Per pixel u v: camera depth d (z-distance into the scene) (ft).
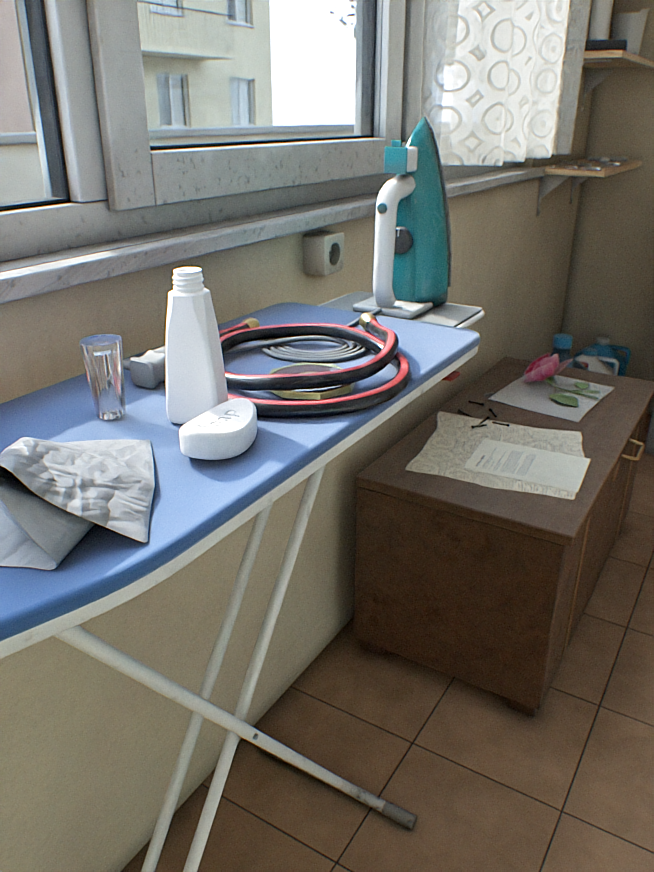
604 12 7.196
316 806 4.257
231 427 2.034
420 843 4.035
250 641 4.547
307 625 5.198
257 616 4.554
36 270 2.515
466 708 4.964
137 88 2.953
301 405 2.278
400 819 4.110
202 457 1.963
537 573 4.396
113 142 2.911
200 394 2.193
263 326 2.992
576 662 5.376
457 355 2.976
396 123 4.902
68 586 1.489
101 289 2.903
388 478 4.838
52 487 1.580
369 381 2.626
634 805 4.247
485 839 4.054
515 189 7.053
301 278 4.140
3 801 3.043
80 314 2.840
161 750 3.969
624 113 8.717
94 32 2.744
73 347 2.846
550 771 4.478
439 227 3.562
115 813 3.734
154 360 2.534
